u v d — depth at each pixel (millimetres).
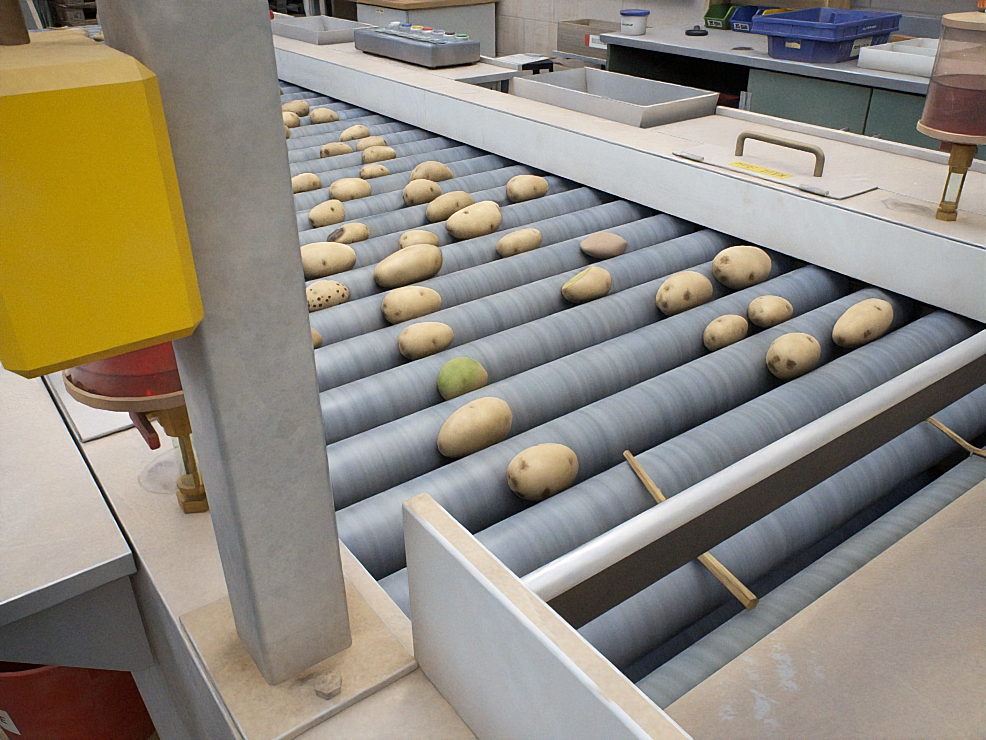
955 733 372
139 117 216
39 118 202
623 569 351
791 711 407
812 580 526
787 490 447
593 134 1215
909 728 380
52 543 441
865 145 1137
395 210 1174
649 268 1007
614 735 244
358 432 727
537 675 274
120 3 228
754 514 445
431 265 957
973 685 398
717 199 1057
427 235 1054
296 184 1261
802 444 371
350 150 1469
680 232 1135
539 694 277
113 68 210
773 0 3206
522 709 291
